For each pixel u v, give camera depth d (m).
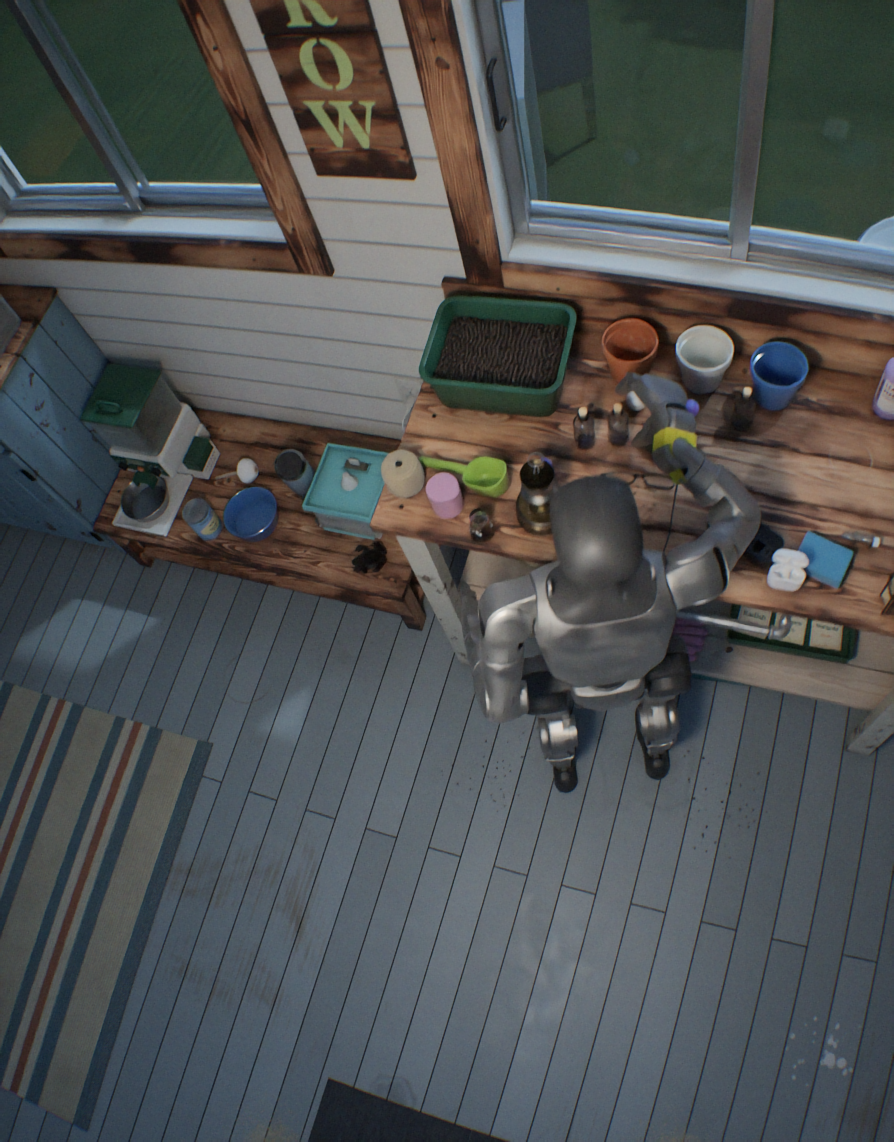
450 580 1.949
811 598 1.431
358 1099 1.989
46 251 2.028
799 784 2.118
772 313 1.536
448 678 2.407
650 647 1.288
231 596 2.638
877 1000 1.871
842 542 1.460
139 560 2.703
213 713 2.490
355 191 1.601
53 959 2.262
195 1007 2.152
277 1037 2.088
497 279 1.691
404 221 1.641
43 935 2.296
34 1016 2.202
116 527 2.491
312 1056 2.055
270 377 2.338
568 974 2.037
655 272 1.570
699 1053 1.904
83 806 2.437
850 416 1.557
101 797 2.439
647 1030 1.949
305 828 2.304
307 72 1.341
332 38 1.265
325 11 1.220
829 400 1.578
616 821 2.168
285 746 2.410
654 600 1.200
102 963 2.236
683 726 2.235
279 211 1.683
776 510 1.507
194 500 2.347
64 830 2.417
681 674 1.584
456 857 2.204
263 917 2.224
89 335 2.401
